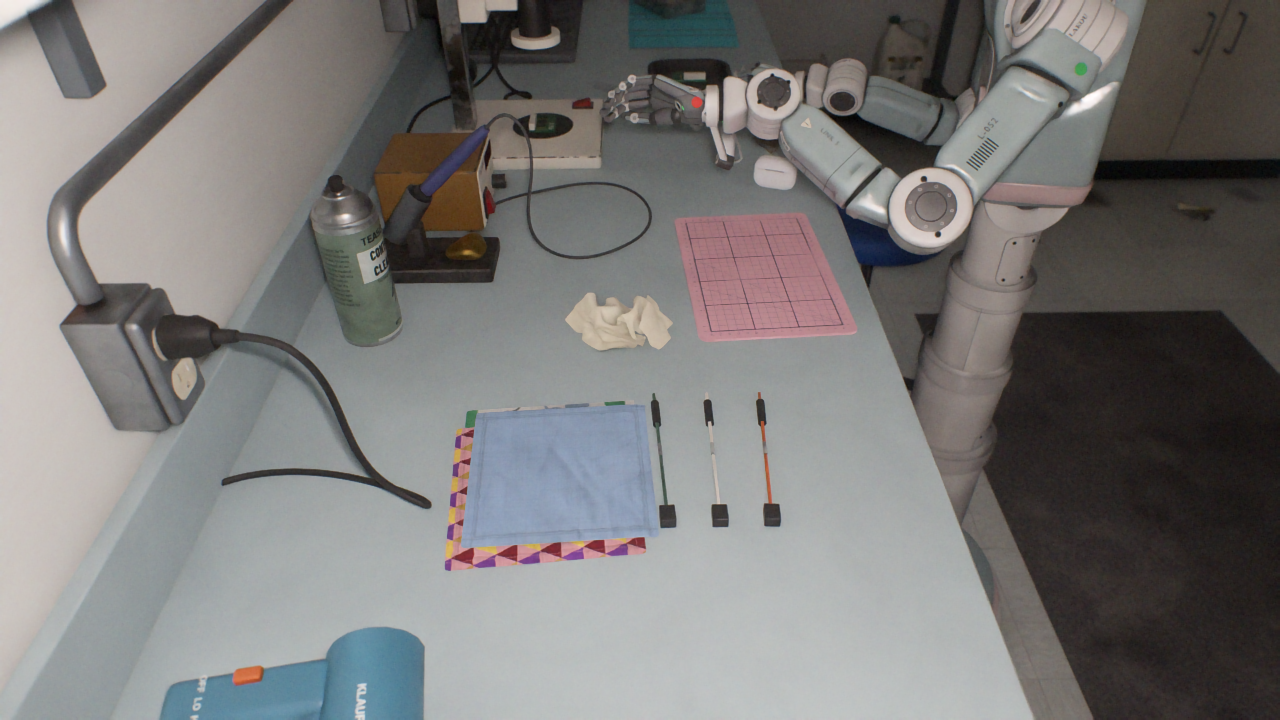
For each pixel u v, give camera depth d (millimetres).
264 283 872
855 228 1785
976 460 1324
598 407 851
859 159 873
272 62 939
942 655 637
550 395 869
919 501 755
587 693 615
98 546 610
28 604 554
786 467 788
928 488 767
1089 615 1688
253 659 638
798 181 1229
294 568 703
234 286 845
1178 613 1690
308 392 875
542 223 1140
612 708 606
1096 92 939
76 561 602
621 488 765
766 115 885
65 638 557
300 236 958
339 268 867
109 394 622
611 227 1131
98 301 604
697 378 888
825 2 3264
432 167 1063
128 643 626
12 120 545
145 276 691
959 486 1368
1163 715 1526
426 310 987
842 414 844
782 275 1033
